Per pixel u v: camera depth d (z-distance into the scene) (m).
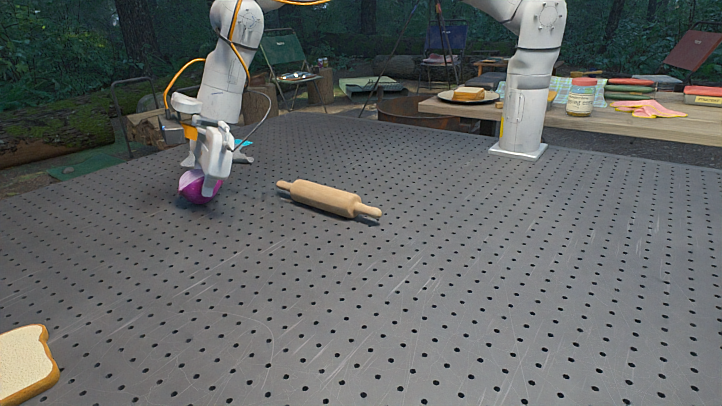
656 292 0.500
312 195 0.719
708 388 0.375
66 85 6.340
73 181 0.904
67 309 0.511
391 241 0.629
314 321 0.475
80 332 0.471
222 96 0.694
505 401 0.371
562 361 0.410
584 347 0.425
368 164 0.936
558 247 0.598
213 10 0.680
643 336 0.436
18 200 0.819
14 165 3.418
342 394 0.384
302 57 4.574
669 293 0.497
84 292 0.539
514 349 0.426
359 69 7.934
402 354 0.425
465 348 0.430
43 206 0.789
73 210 0.768
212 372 0.412
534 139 0.926
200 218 0.721
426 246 0.613
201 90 0.699
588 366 0.403
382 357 0.423
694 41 3.240
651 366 0.400
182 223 0.706
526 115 0.900
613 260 0.564
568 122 1.399
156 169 0.955
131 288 0.543
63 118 3.581
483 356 0.419
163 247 0.636
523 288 0.516
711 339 0.428
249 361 0.424
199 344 0.448
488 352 0.424
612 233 0.628
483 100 1.682
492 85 1.811
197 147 0.756
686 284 0.511
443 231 0.651
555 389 0.381
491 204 0.732
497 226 0.660
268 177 0.885
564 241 0.612
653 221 0.657
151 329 0.471
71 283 0.558
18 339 0.445
